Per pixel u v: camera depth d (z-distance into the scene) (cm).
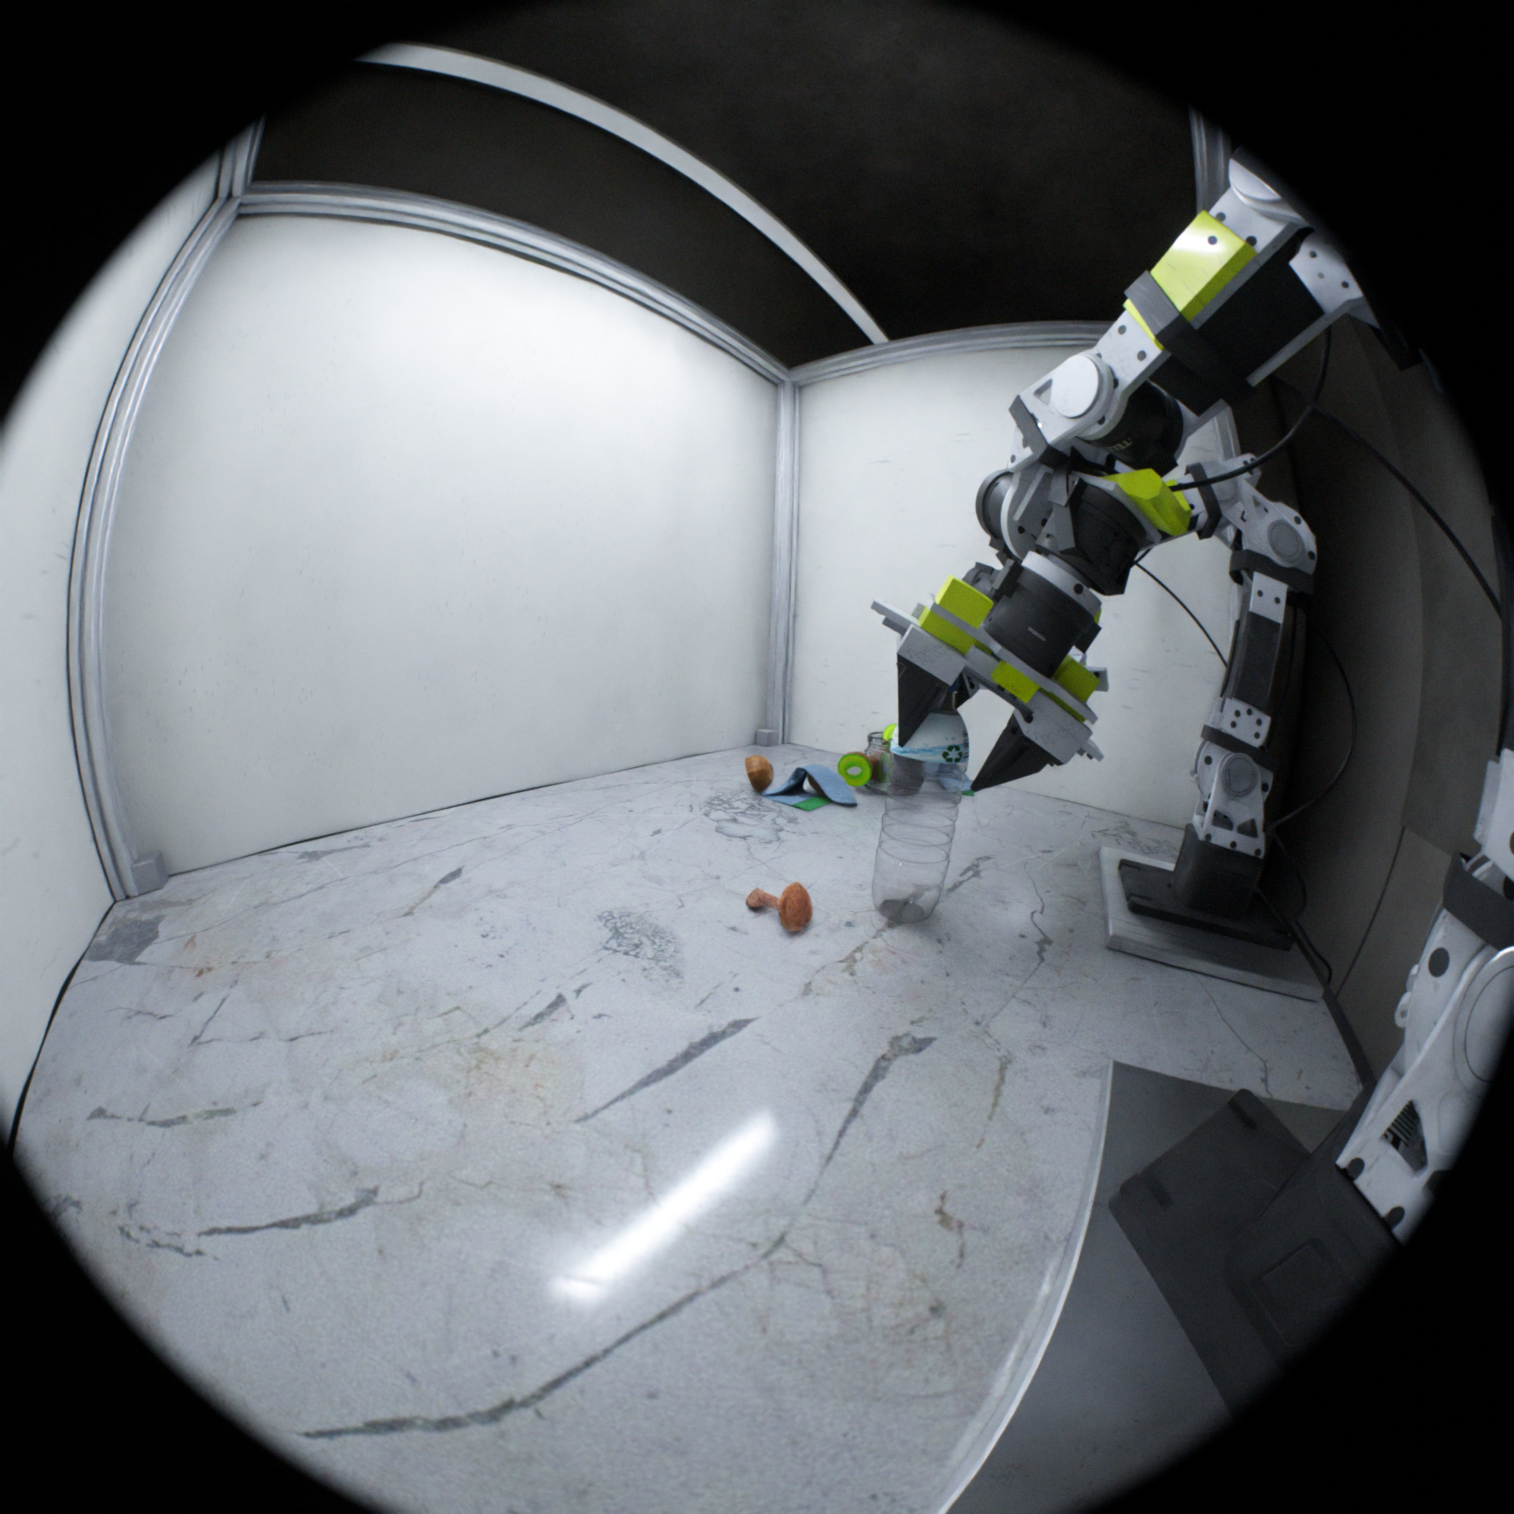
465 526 49.8
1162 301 6.0
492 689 59.7
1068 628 21.7
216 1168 6.1
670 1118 17.8
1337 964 33.1
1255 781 23.1
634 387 61.1
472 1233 10.1
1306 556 14.8
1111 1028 20.5
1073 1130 14.4
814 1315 8.4
